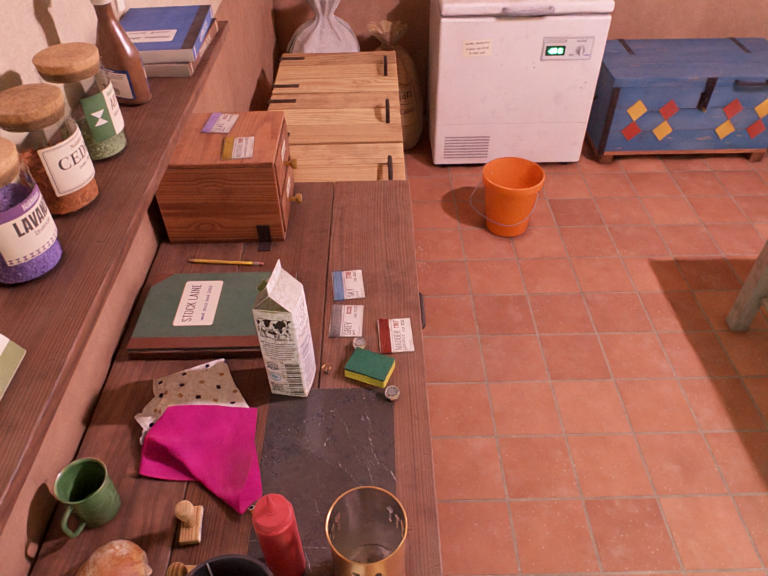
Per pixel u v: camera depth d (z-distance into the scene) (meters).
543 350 2.235
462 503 1.803
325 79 2.470
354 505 0.812
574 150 3.059
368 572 0.734
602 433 1.973
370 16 3.207
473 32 2.660
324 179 1.929
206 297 1.267
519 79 2.806
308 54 2.660
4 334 0.657
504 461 1.904
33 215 0.679
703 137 3.044
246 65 2.478
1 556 0.832
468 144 3.030
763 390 2.084
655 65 2.924
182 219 1.397
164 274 1.322
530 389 2.107
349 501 0.799
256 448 1.033
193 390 1.075
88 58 0.828
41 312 0.681
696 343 2.246
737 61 2.946
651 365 2.174
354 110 2.268
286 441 1.041
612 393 2.087
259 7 2.776
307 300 1.296
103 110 0.871
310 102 2.322
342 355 1.182
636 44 3.115
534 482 1.850
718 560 1.666
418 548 0.903
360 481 0.984
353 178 1.930
